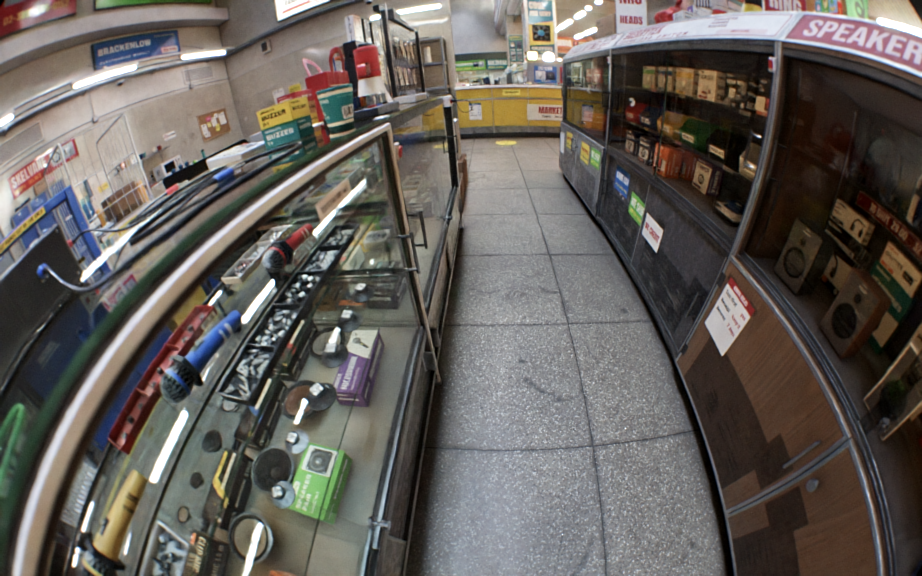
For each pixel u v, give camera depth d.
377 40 1.290
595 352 1.194
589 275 1.605
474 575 0.608
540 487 0.804
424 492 0.827
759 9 0.354
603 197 1.872
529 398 1.069
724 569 0.408
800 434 0.332
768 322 0.508
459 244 1.978
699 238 0.859
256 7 3.325
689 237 0.924
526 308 1.449
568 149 2.515
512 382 1.133
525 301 1.489
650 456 0.805
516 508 0.761
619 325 1.293
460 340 1.330
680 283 1.008
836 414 0.237
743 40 0.370
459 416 1.041
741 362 0.609
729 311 0.681
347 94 0.476
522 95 4.265
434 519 0.755
